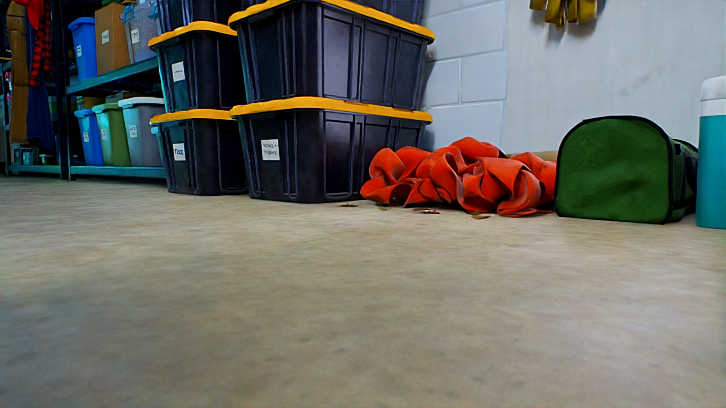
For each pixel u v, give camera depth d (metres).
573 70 1.778
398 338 0.390
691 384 0.308
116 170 3.156
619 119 1.178
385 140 1.928
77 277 0.591
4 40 5.039
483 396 0.293
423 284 0.565
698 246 0.835
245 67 1.859
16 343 0.374
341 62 1.736
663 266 0.669
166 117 2.125
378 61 1.876
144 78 3.237
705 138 1.070
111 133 3.226
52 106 4.146
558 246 0.831
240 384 0.307
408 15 2.015
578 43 1.759
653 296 0.516
